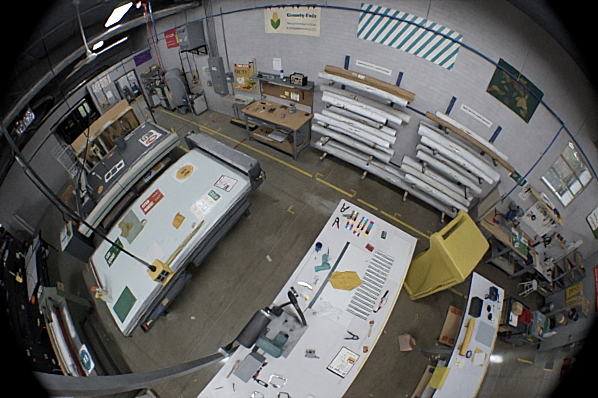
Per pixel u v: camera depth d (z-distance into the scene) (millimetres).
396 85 2426
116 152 3414
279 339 1308
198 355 2025
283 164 4204
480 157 2144
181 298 2522
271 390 1301
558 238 1387
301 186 3861
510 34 719
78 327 1595
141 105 6842
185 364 755
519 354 1311
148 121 4185
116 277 1748
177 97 5275
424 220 3440
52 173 3217
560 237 1332
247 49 3319
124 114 4414
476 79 1569
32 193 2308
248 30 2913
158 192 2590
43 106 2418
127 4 911
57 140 3066
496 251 2632
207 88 5005
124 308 1534
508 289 2345
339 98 2861
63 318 1035
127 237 2108
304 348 1592
